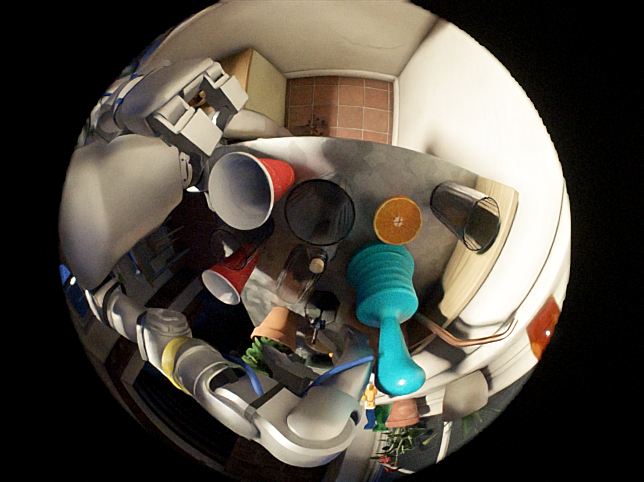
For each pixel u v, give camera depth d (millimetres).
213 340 4107
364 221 237
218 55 256
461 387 98
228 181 159
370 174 201
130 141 81
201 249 1598
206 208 1290
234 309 2122
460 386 102
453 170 162
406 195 202
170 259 1586
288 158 212
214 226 1369
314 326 284
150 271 1042
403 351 111
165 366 63
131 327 79
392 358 108
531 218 58
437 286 254
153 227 178
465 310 190
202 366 75
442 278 242
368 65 444
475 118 134
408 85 406
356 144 185
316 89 682
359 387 90
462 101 148
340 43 288
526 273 63
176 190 212
